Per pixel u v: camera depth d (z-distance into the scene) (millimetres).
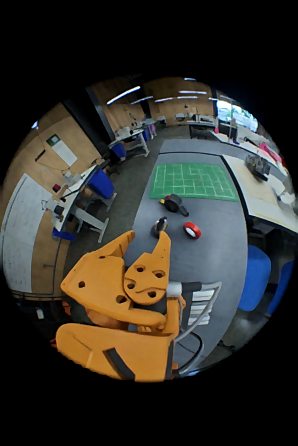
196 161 408
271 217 129
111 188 1289
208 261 228
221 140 431
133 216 1329
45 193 950
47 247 1124
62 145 850
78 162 1493
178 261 262
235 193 261
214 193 299
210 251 237
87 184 941
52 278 1121
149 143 2579
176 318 79
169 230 311
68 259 1559
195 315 161
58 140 673
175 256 271
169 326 73
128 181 1755
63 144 858
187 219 303
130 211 1388
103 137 1786
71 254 1569
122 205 1506
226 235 232
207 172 350
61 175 1201
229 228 234
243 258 177
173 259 269
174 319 79
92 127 1214
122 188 1719
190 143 530
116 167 2363
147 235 331
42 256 970
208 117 812
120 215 1429
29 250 652
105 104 923
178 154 487
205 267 224
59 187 621
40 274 820
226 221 247
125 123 2304
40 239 955
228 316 114
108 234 1364
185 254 263
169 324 75
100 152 1639
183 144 545
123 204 1508
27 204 575
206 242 252
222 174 316
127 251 332
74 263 1428
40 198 859
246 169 248
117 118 1802
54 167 950
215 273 204
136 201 1430
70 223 1728
